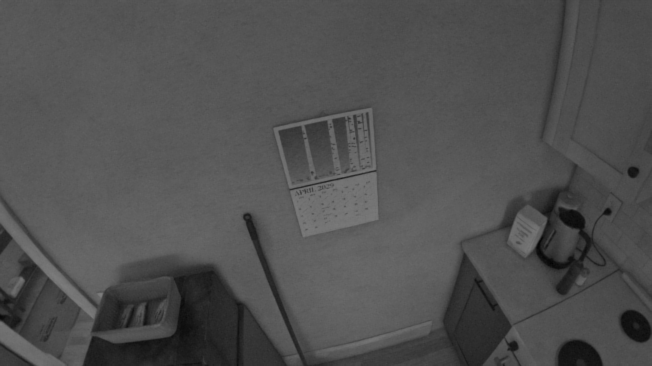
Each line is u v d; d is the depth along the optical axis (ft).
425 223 3.643
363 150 2.833
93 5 1.637
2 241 7.125
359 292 4.304
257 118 2.487
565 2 2.143
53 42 1.692
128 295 2.904
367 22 2.144
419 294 4.690
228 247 3.321
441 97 2.642
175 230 3.047
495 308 3.500
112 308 2.771
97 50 1.845
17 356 4.417
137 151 2.434
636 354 2.054
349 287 4.178
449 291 4.855
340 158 2.844
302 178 2.906
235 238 3.255
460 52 2.391
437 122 2.800
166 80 2.133
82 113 2.102
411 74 2.465
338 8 2.048
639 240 2.600
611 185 2.211
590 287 2.902
